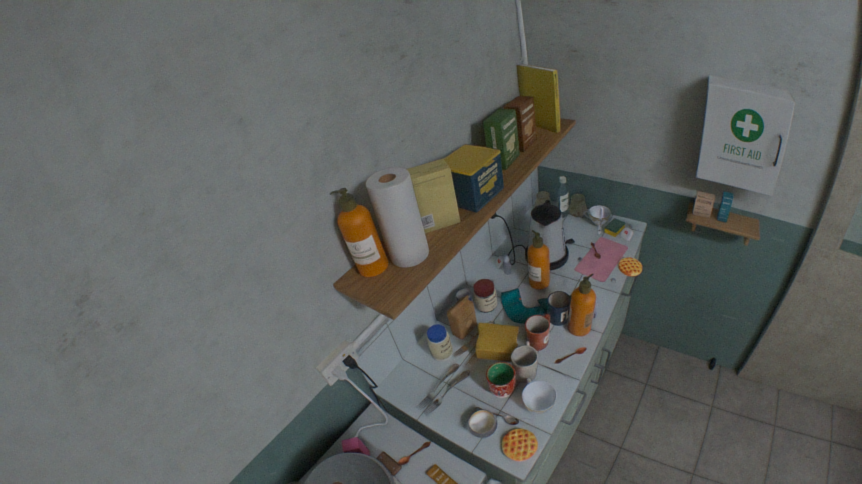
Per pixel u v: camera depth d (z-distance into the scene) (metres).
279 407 0.875
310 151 0.798
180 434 0.647
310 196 0.828
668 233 1.523
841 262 0.959
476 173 1.012
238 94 0.628
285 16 0.651
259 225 0.739
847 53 0.658
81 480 0.442
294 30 0.678
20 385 0.355
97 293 0.482
